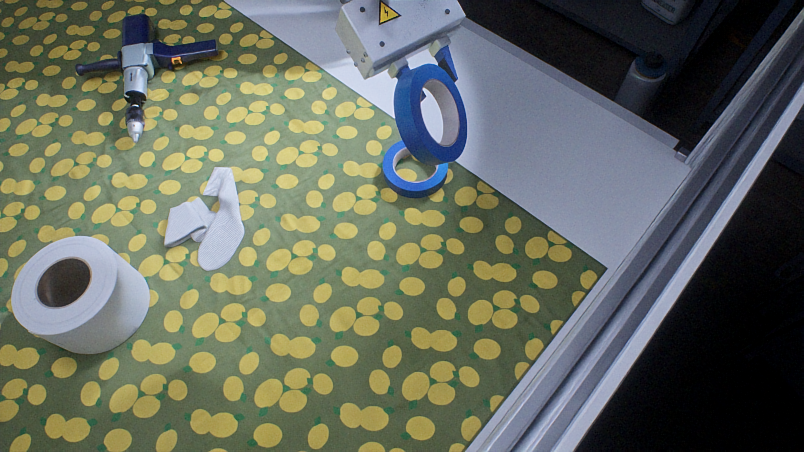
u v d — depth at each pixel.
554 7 2.121
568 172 0.915
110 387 0.736
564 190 0.896
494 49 1.074
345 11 0.563
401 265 0.828
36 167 0.936
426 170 0.920
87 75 1.053
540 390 0.194
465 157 0.934
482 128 0.968
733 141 0.253
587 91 1.016
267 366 0.750
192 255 0.841
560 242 0.845
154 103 1.010
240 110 0.997
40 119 0.995
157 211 0.885
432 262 0.830
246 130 0.972
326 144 0.952
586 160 0.928
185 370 0.748
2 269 0.832
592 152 0.937
